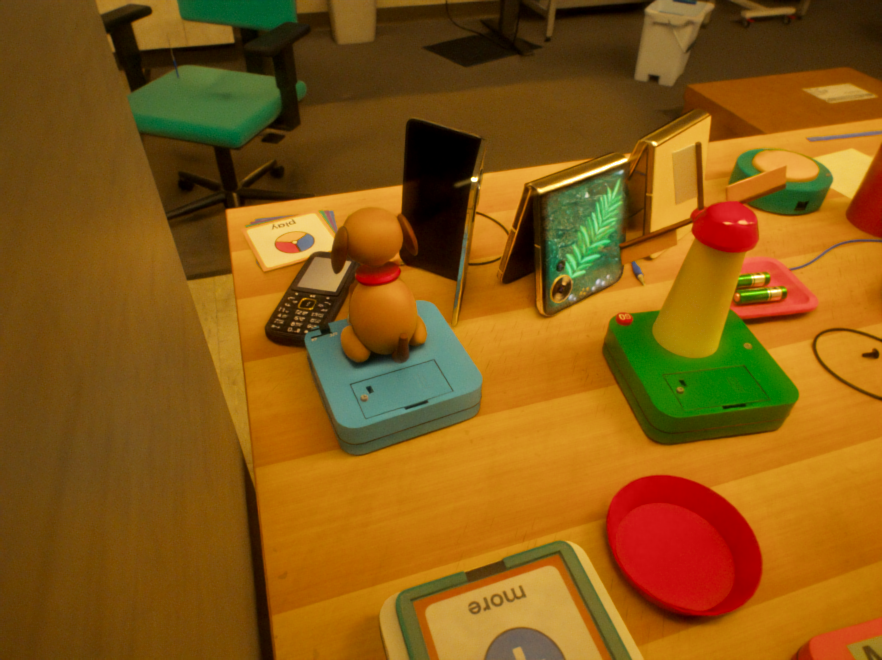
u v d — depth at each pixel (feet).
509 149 8.368
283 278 2.029
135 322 0.723
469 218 1.582
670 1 10.273
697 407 1.485
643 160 2.005
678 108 9.545
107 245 0.668
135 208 0.850
